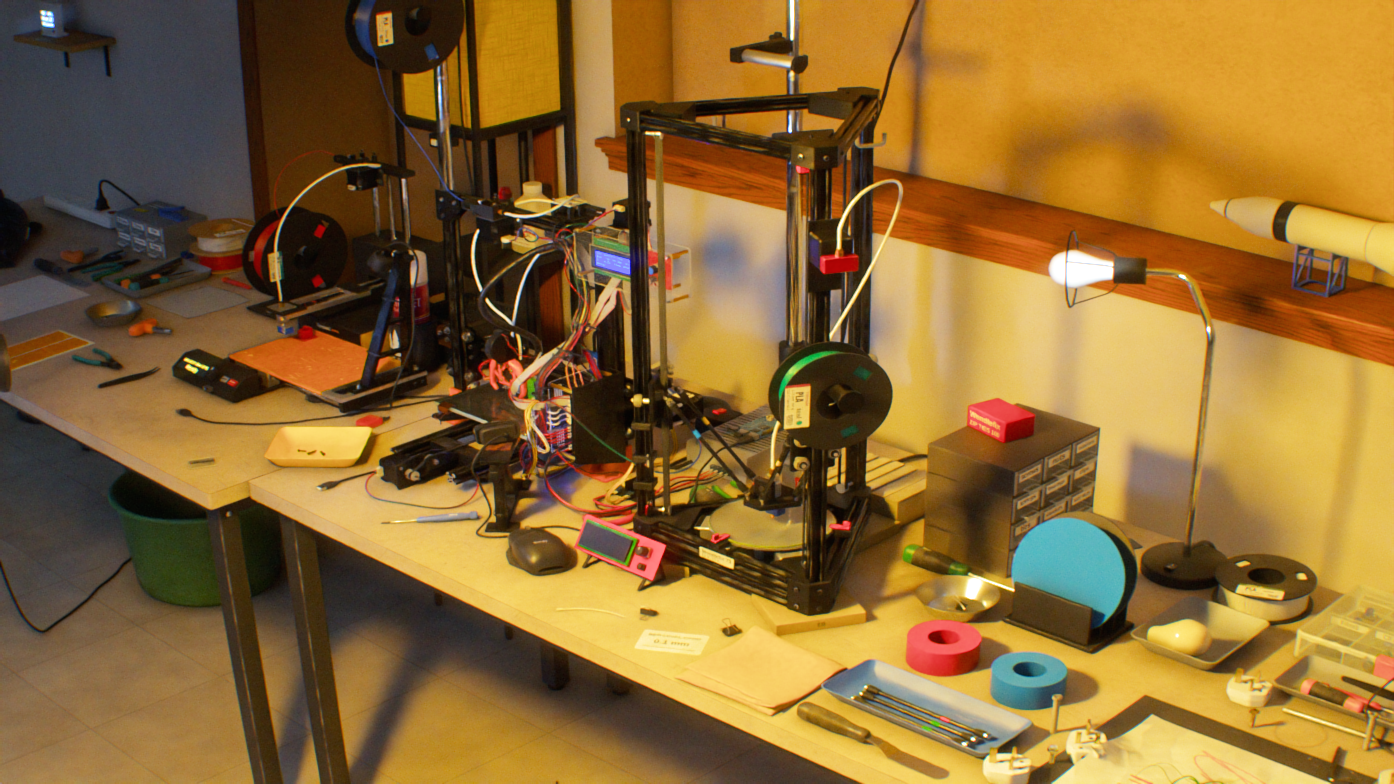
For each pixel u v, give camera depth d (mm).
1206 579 2620
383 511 2901
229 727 3606
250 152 4421
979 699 2370
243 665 3154
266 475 3026
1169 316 2883
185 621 4004
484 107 3478
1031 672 2393
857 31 3301
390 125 4625
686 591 2654
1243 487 2890
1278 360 2773
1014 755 2195
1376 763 2187
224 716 3644
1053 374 3074
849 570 2705
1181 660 2423
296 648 3900
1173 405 2932
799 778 3441
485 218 2952
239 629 3125
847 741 2287
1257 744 2243
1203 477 2936
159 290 3865
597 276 2894
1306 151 2786
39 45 4743
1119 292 2921
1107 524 2489
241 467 3055
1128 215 3051
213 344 3584
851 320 2667
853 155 2562
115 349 3568
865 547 2765
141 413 3271
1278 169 2830
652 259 2764
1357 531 2769
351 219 4639
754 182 3340
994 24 3100
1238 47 2804
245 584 3107
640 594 2647
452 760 3507
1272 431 2820
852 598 2591
